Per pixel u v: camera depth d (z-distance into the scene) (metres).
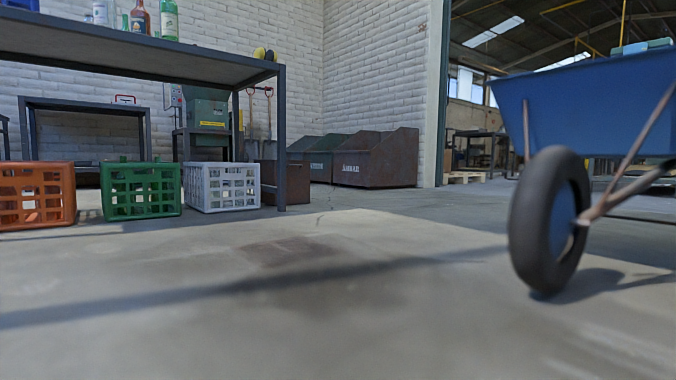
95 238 1.230
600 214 0.736
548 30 13.200
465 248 1.172
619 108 0.821
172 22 1.524
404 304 0.712
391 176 3.381
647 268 0.981
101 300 0.708
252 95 4.375
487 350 0.544
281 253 1.080
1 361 0.495
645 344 0.570
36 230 1.343
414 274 0.898
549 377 0.479
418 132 3.579
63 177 1.397
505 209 2.129
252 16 4.281
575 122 0.904
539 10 11.660
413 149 3.554
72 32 1.288
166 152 3.809
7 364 0.489
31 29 1.366
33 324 0.604
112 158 3.498
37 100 2.648
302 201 2.229
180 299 0.719
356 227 1.500
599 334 0.600
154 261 0.974
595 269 0.964
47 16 1.220
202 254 1.051
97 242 1.175
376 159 3.229
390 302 0.721
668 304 0.733
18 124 3.041
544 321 0.646
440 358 0.520
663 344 0.570
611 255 1.112
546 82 0.924
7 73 2.965
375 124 4.160
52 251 1.058
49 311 0.655
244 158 4.029
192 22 3.853
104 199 1.492
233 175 1.851
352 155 3.395
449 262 1.009
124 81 3.506
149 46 1.440
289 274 0.883
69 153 3.279
